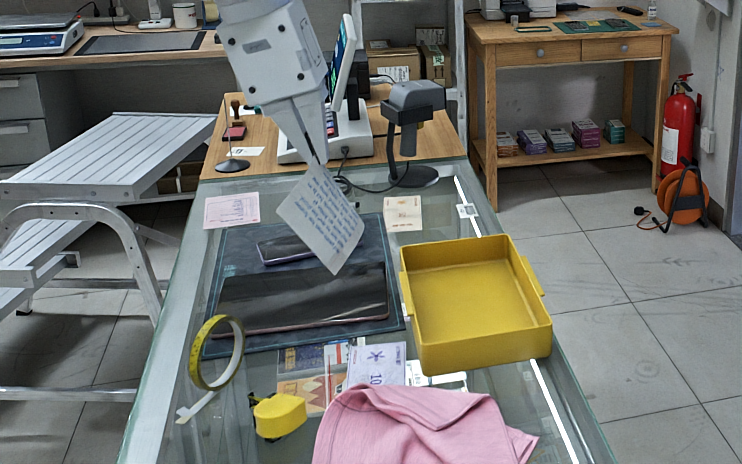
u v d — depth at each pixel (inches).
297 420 38.17
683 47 152.79
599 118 170.86
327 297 48.60
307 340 45.04
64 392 90.47
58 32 118.23
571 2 160.88
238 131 74.68
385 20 151.04
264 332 45.49
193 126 100.73
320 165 31.25
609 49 144.66
